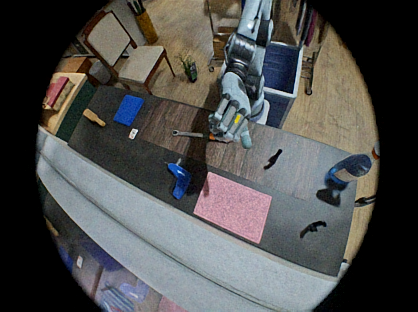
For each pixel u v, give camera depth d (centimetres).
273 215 56.3
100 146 82.9
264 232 55.2
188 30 241.5
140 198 54.5
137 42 240.5
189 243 46.8
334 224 50.8
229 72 39.2
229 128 35.8
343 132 144.9
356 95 153.3
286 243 52.5
